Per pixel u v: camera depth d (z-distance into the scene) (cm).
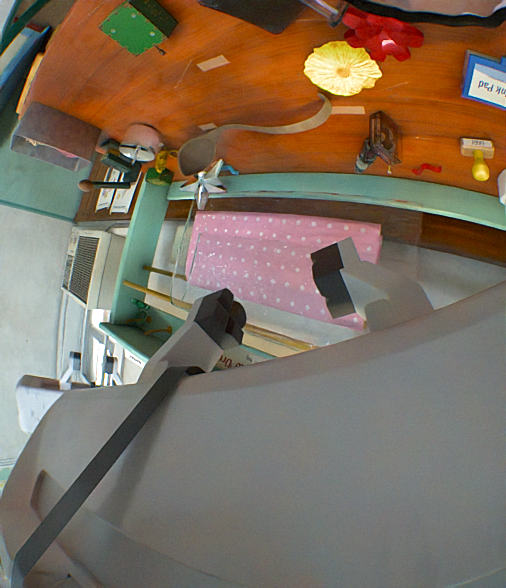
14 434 123.2
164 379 5.6
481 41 6.1
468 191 30.2
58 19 51.3
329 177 46.5
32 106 29.3
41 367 145.2
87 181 47.7
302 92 26.0
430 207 34.8
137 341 62.1
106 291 107.0
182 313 79.7
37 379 23.2
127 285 68.8
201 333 9.0
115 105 34.3
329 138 35.0
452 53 9.9
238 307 10.1
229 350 55.9
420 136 25.1
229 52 21.0
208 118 37.2
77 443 5.5
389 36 11.5
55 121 34.5
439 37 9.1
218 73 25.3
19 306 127.4
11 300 121.9
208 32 17.8
